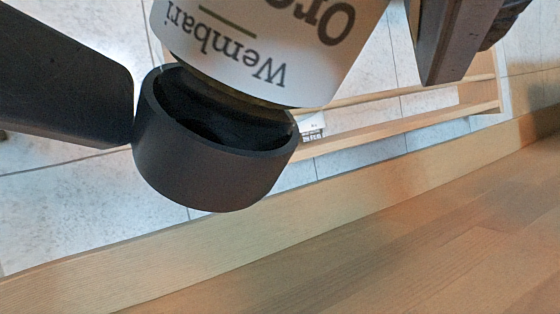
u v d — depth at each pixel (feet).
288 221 1.117
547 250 0.762
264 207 1.073
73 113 0.208
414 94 1.437
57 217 0.822
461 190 1.365
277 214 1.097
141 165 0.233
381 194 1.315
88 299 0.830
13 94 0.172
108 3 0.863
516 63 1.876
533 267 0.706
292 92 0.184
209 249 0.991
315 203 1.167
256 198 0.260
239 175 0.224
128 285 0.882
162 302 0.895
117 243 0.889
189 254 0.963
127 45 0.896
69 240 0.837
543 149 1.726
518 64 1.889
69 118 0.205
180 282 0.952
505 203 1.113
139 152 0.231
